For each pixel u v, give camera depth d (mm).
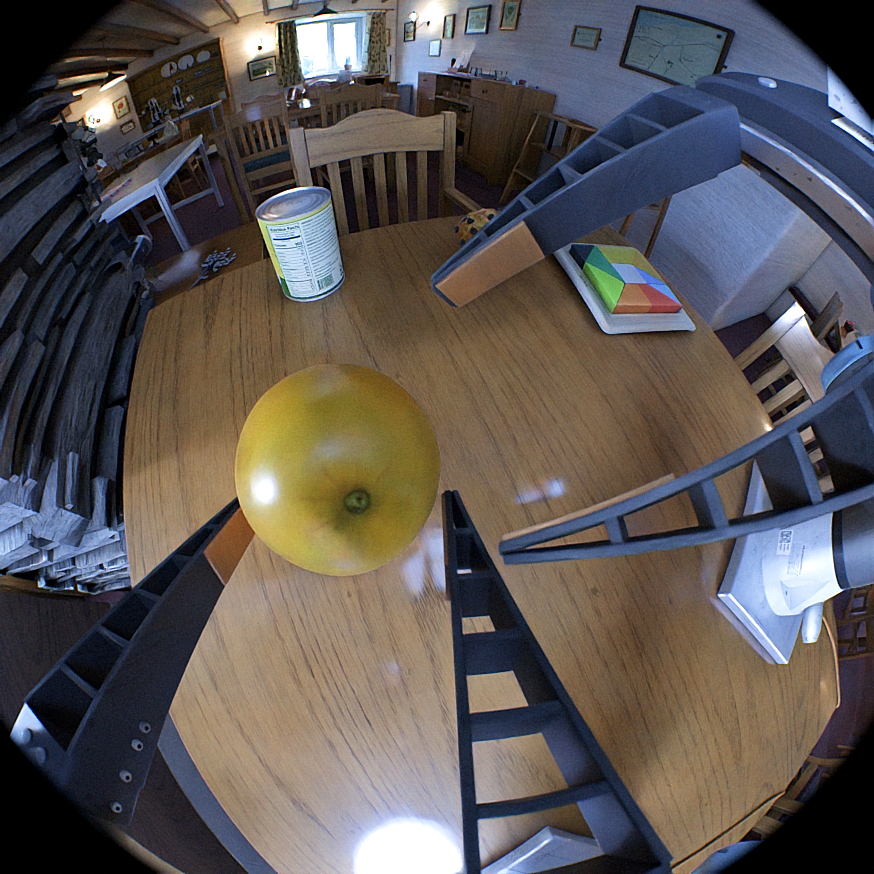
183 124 1391
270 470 59
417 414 82
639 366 292
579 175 55
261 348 269
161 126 1558
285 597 179
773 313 1742
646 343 310
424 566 198
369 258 336
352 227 1608
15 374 114
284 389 71
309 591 183
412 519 73
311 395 67
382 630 176
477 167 2023
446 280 78
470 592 61
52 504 149
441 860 77
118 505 266
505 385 266
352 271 323
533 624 183
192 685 134
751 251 867
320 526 61
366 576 192
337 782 116
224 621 164
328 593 184
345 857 71
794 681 119
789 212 567
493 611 61
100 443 270
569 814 100
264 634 165
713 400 284
